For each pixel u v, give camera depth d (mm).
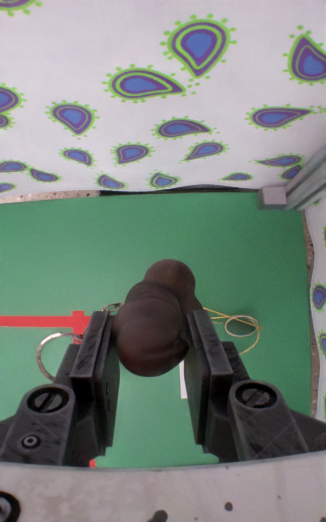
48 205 423
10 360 397
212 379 72
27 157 312
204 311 106
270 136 277
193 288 134
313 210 391
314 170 316
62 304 406
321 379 384
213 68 190
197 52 173
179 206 421
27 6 122
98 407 75
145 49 164
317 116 235
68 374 82
